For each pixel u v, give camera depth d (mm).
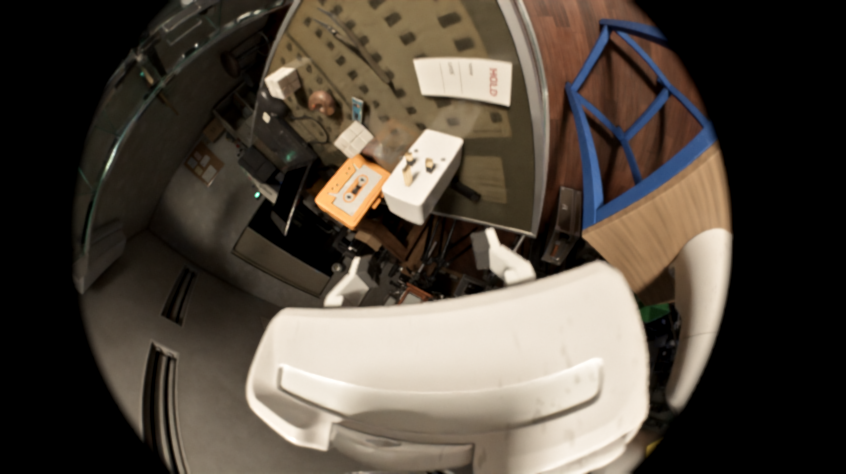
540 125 120
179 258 1318
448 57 113
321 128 324
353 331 77
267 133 438
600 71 257
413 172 181
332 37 125
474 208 303
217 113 1151
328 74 185
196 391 410
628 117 294
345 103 231
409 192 172
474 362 50
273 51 154
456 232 2566
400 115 210
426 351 60
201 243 1654
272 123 360
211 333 1024
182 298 1030
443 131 200
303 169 461
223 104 1204
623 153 445
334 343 75
